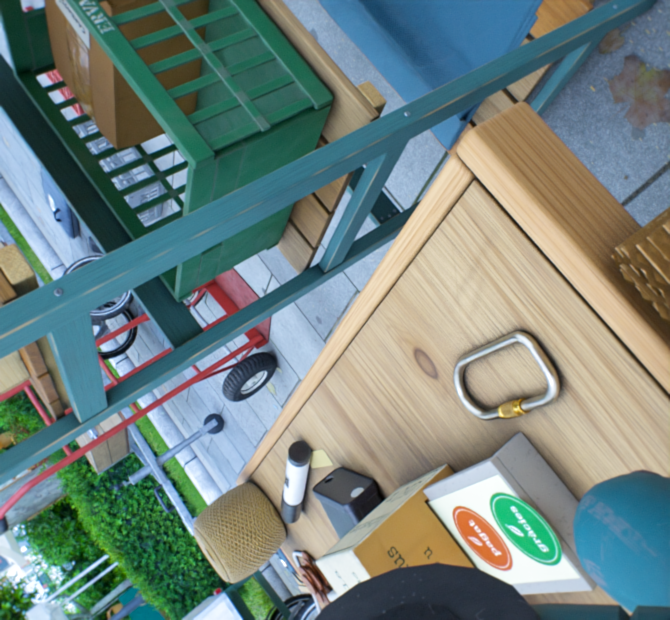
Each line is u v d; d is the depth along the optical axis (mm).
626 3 798
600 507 151
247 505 639
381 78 1326
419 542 302
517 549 268
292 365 2519
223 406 3680
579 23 758
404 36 997
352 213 758
